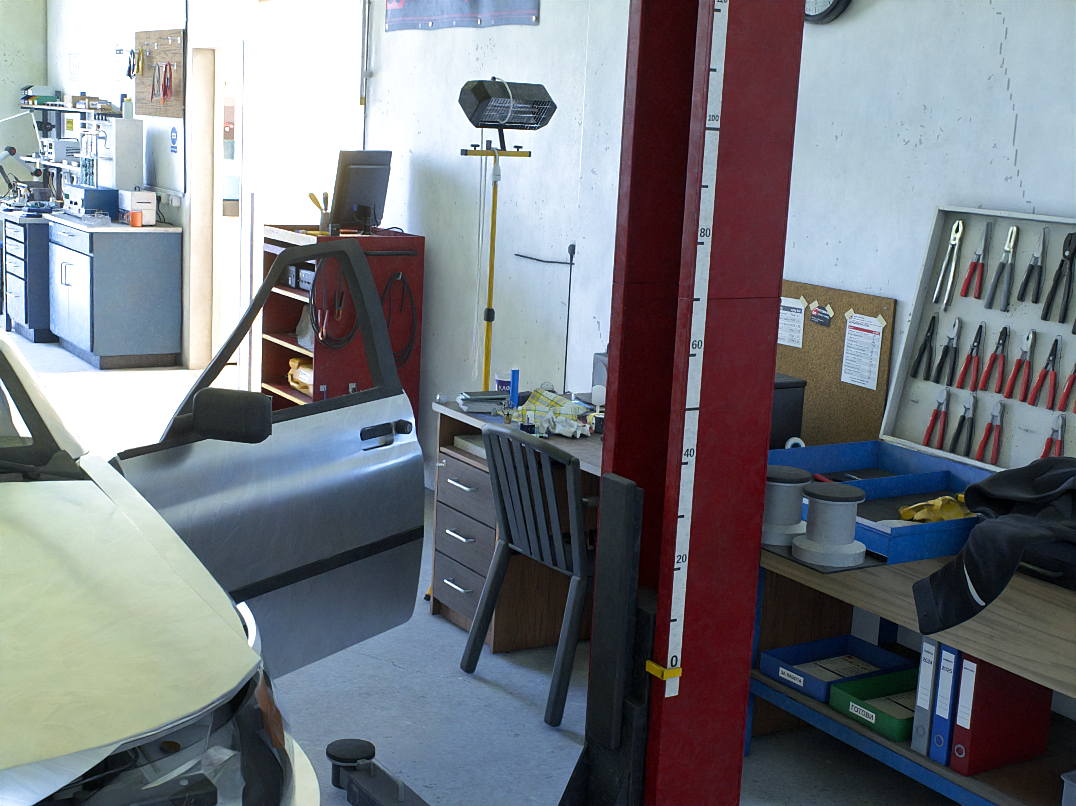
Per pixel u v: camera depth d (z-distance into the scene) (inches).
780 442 177.86
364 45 282.54
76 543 102.95
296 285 269.75
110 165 389.08
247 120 338.50
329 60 342.33
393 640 194.29
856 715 148.69
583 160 215.95
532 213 238.14
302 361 271.68
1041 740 142.67
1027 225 155.55
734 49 103.36
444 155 261.53
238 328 146.83
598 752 116.82
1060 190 152.33
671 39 111.96
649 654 112.13
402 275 260.16
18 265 409.64
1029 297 154.05
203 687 85.30
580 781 118.22
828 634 172.42
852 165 177.21
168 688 84.34
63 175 466.03
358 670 183.29
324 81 342.65
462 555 195.95
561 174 230.39
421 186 269.43
